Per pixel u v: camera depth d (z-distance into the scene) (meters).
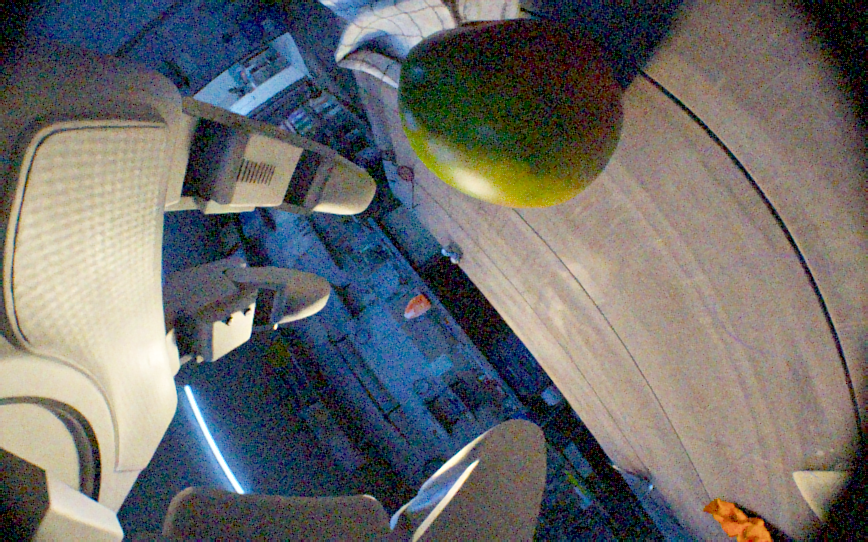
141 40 1.012
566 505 1.635
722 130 0.052
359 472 1.768
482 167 0.083
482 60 0.058
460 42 0.058
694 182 0.081
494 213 0.334
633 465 0.356
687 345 0.137
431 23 0.126
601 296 0.229
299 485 1.388
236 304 0.070
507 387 1.460
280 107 3.117
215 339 0.062
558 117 0.065
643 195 0.120
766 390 0.066
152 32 1.038
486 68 0.059
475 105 0.065
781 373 0.055
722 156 0.059
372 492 1.640
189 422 0.989
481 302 2.292
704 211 0.083
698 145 0.068
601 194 0.155
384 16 0.134
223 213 2.684
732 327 0.089
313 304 0.112
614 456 0.444
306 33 1.841
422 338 2.258
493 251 0.424
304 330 2.370
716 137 0.058
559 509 1.633
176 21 1.134
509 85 0.061
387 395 2.148
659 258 0.134
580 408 0.498
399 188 0.662
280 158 0.054
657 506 0.284
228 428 1.245
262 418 1.632
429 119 0.074
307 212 0.082
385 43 0.189
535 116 0.065
